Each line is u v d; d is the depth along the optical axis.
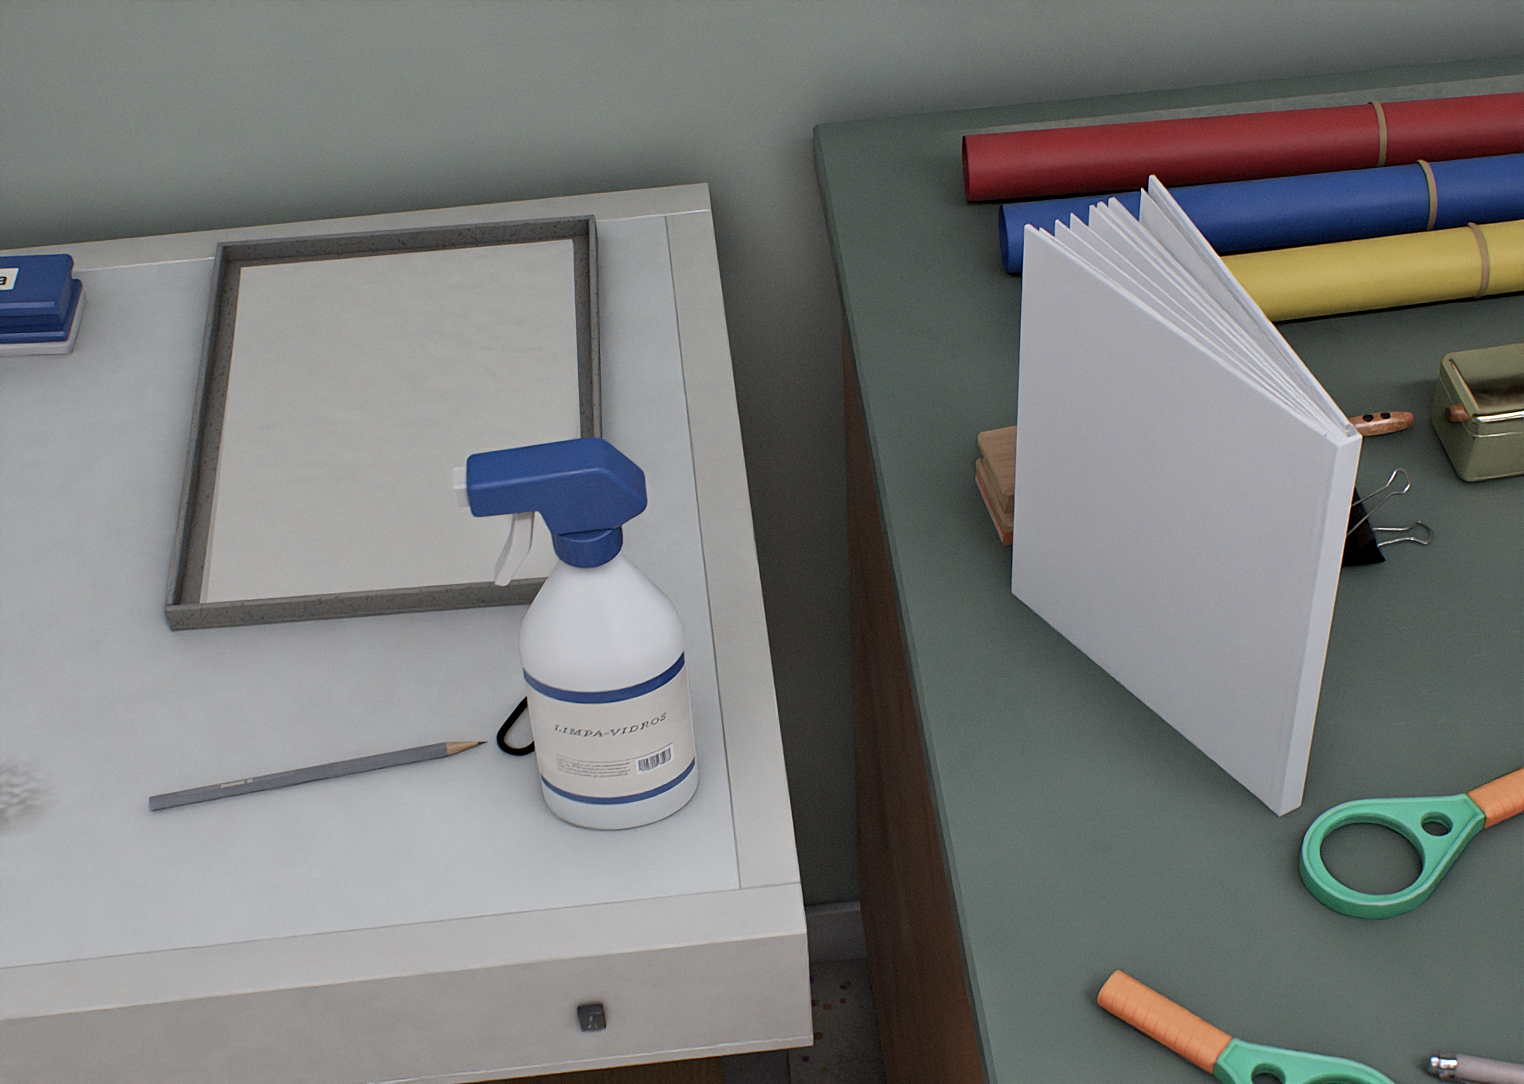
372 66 1.595
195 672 1.378
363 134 1.631
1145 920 1.183
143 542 1.450
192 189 1.649
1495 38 1.660
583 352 1.540
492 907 1.257
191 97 1.599
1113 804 1.232
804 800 2.156
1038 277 1.169
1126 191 1.565
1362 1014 1.142
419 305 1.579
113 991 1.233
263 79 1.595
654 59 1.611
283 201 1.663
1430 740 1.250
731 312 1.765
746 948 1.242
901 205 1.567
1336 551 1.097
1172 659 1.233
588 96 1.626
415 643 1.384
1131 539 1.212
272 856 1.287
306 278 1.603
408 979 1.235
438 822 1.297
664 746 1.249
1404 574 1.329
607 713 1.219
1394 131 1.536
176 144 1.624
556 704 1.219
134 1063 1.263
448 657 1.376
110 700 1.366
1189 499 1.155
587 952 1.235
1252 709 1.196
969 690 1.287
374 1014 1.253
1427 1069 1.121
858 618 1.884
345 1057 1.276
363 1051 1.274
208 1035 1.252
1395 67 1.640
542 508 1.140
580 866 1.272
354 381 1.532
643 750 1.243
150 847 1.295
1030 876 1.204
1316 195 1.491
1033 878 1.203
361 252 1.619
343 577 1.417
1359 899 1.171
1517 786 1.210
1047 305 1.174
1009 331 1.479
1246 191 1.494
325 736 1.341
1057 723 1.269
